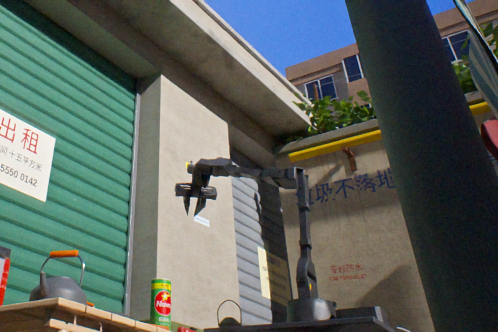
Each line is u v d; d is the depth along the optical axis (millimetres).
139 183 2831
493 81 2033
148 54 3154
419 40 381
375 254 3208
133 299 2475
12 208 2194
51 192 2389
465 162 321
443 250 300
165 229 2643
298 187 1627
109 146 2826
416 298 2959
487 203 306
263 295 3439
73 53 2888
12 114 2390
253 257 3526
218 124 3496
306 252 1511
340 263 3307
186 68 3451
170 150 2945
